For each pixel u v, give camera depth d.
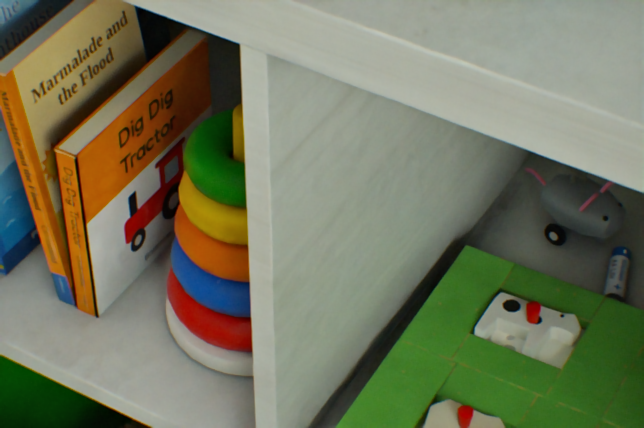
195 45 1.155
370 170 1.021
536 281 1.165
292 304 0.990
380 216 1.064
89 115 1.138
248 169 0.903
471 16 0.797
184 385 1.127
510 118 0.776
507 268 1.174
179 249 1.122
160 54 1.148
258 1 0.817
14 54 1.072
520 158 1.282
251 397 1.120
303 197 0.947
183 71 1.151
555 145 0.772
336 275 1.035
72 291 1.171
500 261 1.179
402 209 1.095
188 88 1.166
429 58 0.780
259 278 0.957
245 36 0.837
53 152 1.115
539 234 1.234
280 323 0.985
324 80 0.913
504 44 0.781
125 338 1.159
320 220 0.981
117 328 1.166
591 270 1.206
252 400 1.118
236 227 1.059
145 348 1.152
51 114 1.103
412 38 0.785
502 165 1.248
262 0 0.816
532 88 0.759
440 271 1.205
